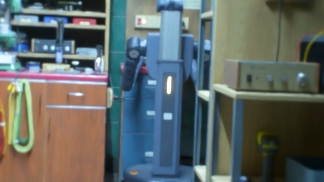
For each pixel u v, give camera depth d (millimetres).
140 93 4247
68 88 3760
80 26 4433
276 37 2493
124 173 3654
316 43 2245
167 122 3529
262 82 2105
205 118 4925
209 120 2536
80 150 3795
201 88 2927
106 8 4436
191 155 4939
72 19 4765
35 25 4407
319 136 2540
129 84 3926
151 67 3627
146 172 3671
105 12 4782
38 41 4432
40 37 4756
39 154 3777
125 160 4274
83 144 3794
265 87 2107
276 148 2317
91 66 4805
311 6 2495
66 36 4771
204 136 4935
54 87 3752
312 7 2496
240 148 2059
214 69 2482
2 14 3845
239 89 2122
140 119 4261
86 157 3802
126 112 4249
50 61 4776
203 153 4945
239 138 2056
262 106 2511
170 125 3530
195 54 3690
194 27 4840
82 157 3800
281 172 2539
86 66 4802
